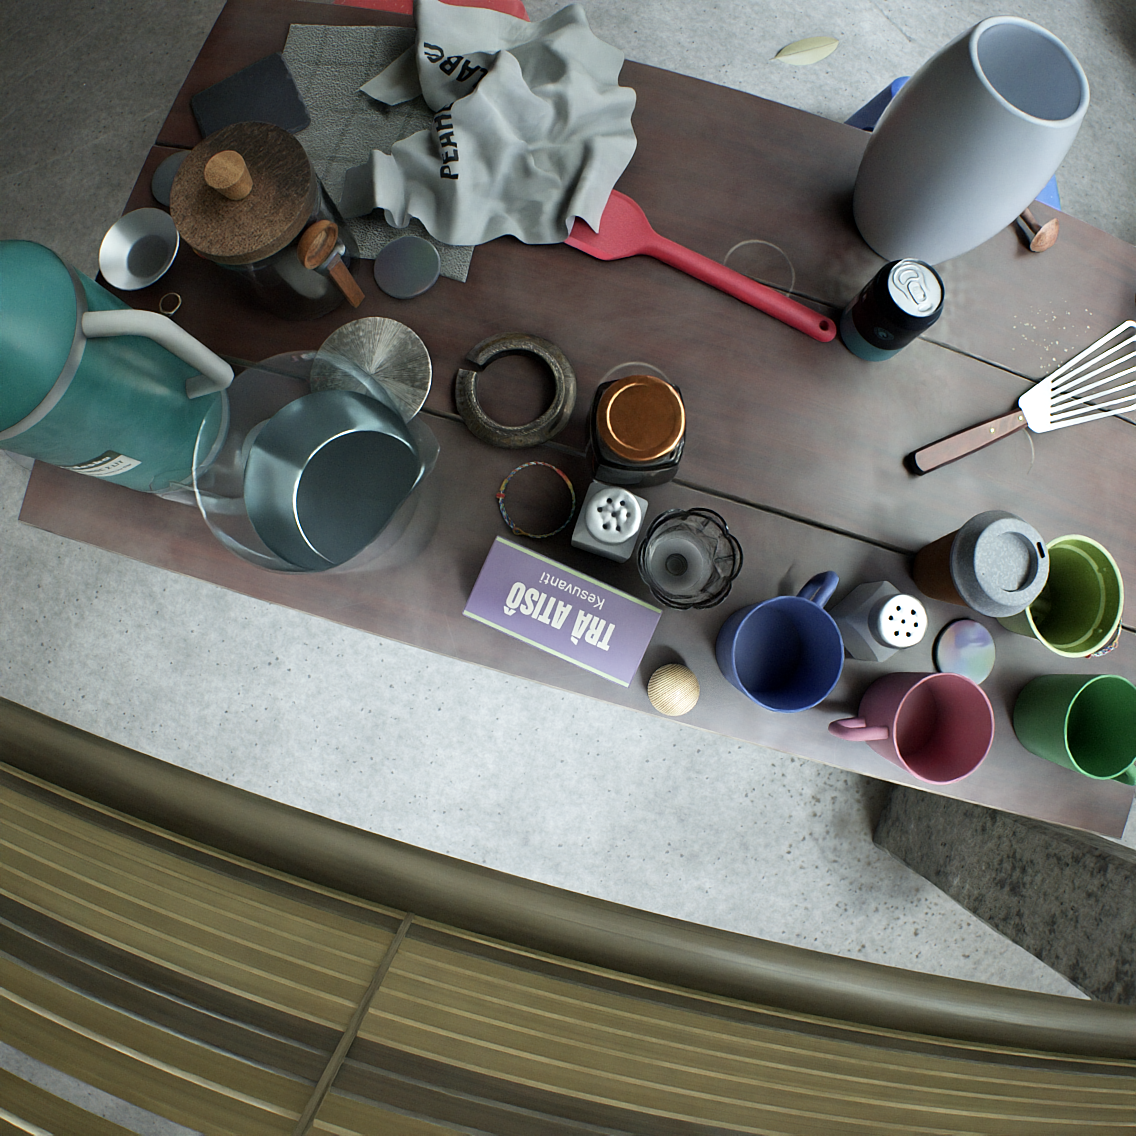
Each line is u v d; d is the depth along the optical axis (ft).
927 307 1.882
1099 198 4.327
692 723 2.176
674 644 2.182
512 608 1.942
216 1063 0.586
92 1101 4.088
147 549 2.178
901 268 1.882
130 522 2.180
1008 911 2.780
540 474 2.194
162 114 4.292
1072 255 2.232
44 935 0.666
